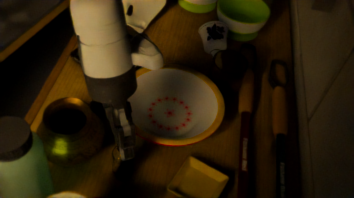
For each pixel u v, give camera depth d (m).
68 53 0.890
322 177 0.628
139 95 0.794
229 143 0.759
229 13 1.030
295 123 0.813
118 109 0.544
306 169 0.712
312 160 0.690
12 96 1.473
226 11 1.027
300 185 0.726
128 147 0.575
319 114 0.703
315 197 0.640
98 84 0.519
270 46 0.983
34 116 0.757
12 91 1.490
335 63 0.674
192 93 0.817
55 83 0.822
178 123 0.772
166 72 0.822
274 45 0.988
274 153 0.754
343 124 0.589
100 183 0.672
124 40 0.503
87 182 0.671
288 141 0.778
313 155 0.690
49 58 1.635
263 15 1.000
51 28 1.772
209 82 0.802
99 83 0.518
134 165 0.704
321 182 0.628
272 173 0.721
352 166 0.531
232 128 0.786
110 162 0.703
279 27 1.044
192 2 1.020
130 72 0.529
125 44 0.506
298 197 0.692
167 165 0.711
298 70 0.901
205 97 0.797
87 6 0.458
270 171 0.724
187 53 0.932
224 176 0.685
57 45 1.696
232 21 0.934
